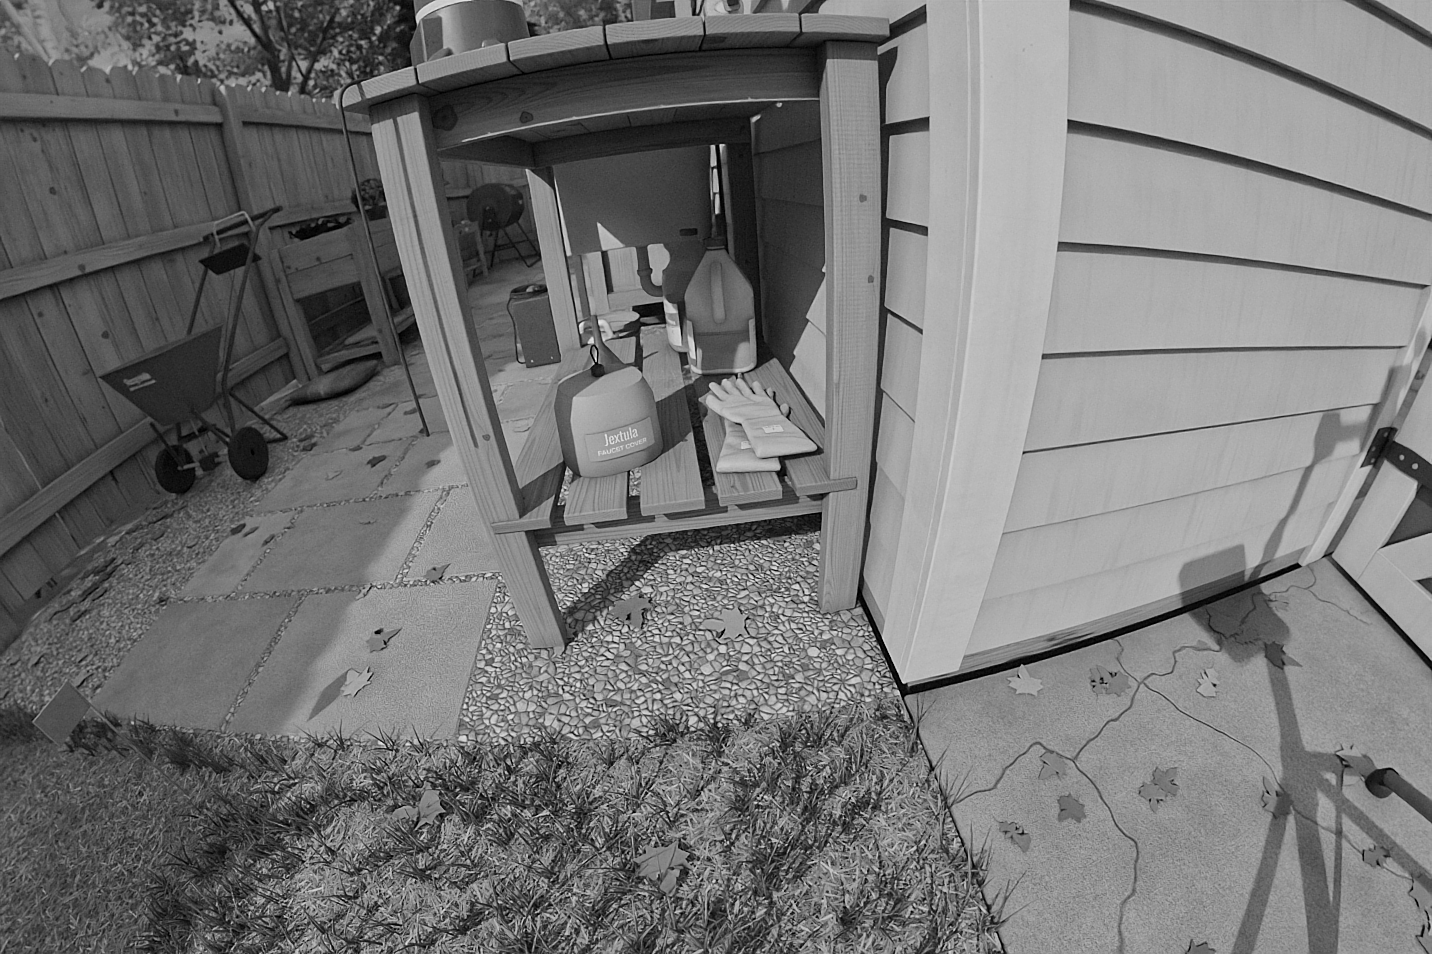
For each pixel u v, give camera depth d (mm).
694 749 704
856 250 588
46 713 398
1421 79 284
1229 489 621
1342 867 333
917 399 584
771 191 1149
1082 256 429
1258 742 512
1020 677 718
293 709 769
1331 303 458
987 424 502
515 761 699
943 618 651
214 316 1998
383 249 2559
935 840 543
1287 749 485
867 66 476
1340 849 350
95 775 595
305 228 2298
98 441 1345
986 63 325
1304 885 339
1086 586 681
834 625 876
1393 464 581
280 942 438
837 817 592
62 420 1186
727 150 1207
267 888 497
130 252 1432
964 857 516
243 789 625
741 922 493
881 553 808
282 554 1194
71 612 1006
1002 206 389
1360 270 424
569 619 948
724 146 1733
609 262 2341
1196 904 378
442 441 1686
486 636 921
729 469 788
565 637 896
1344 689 519
